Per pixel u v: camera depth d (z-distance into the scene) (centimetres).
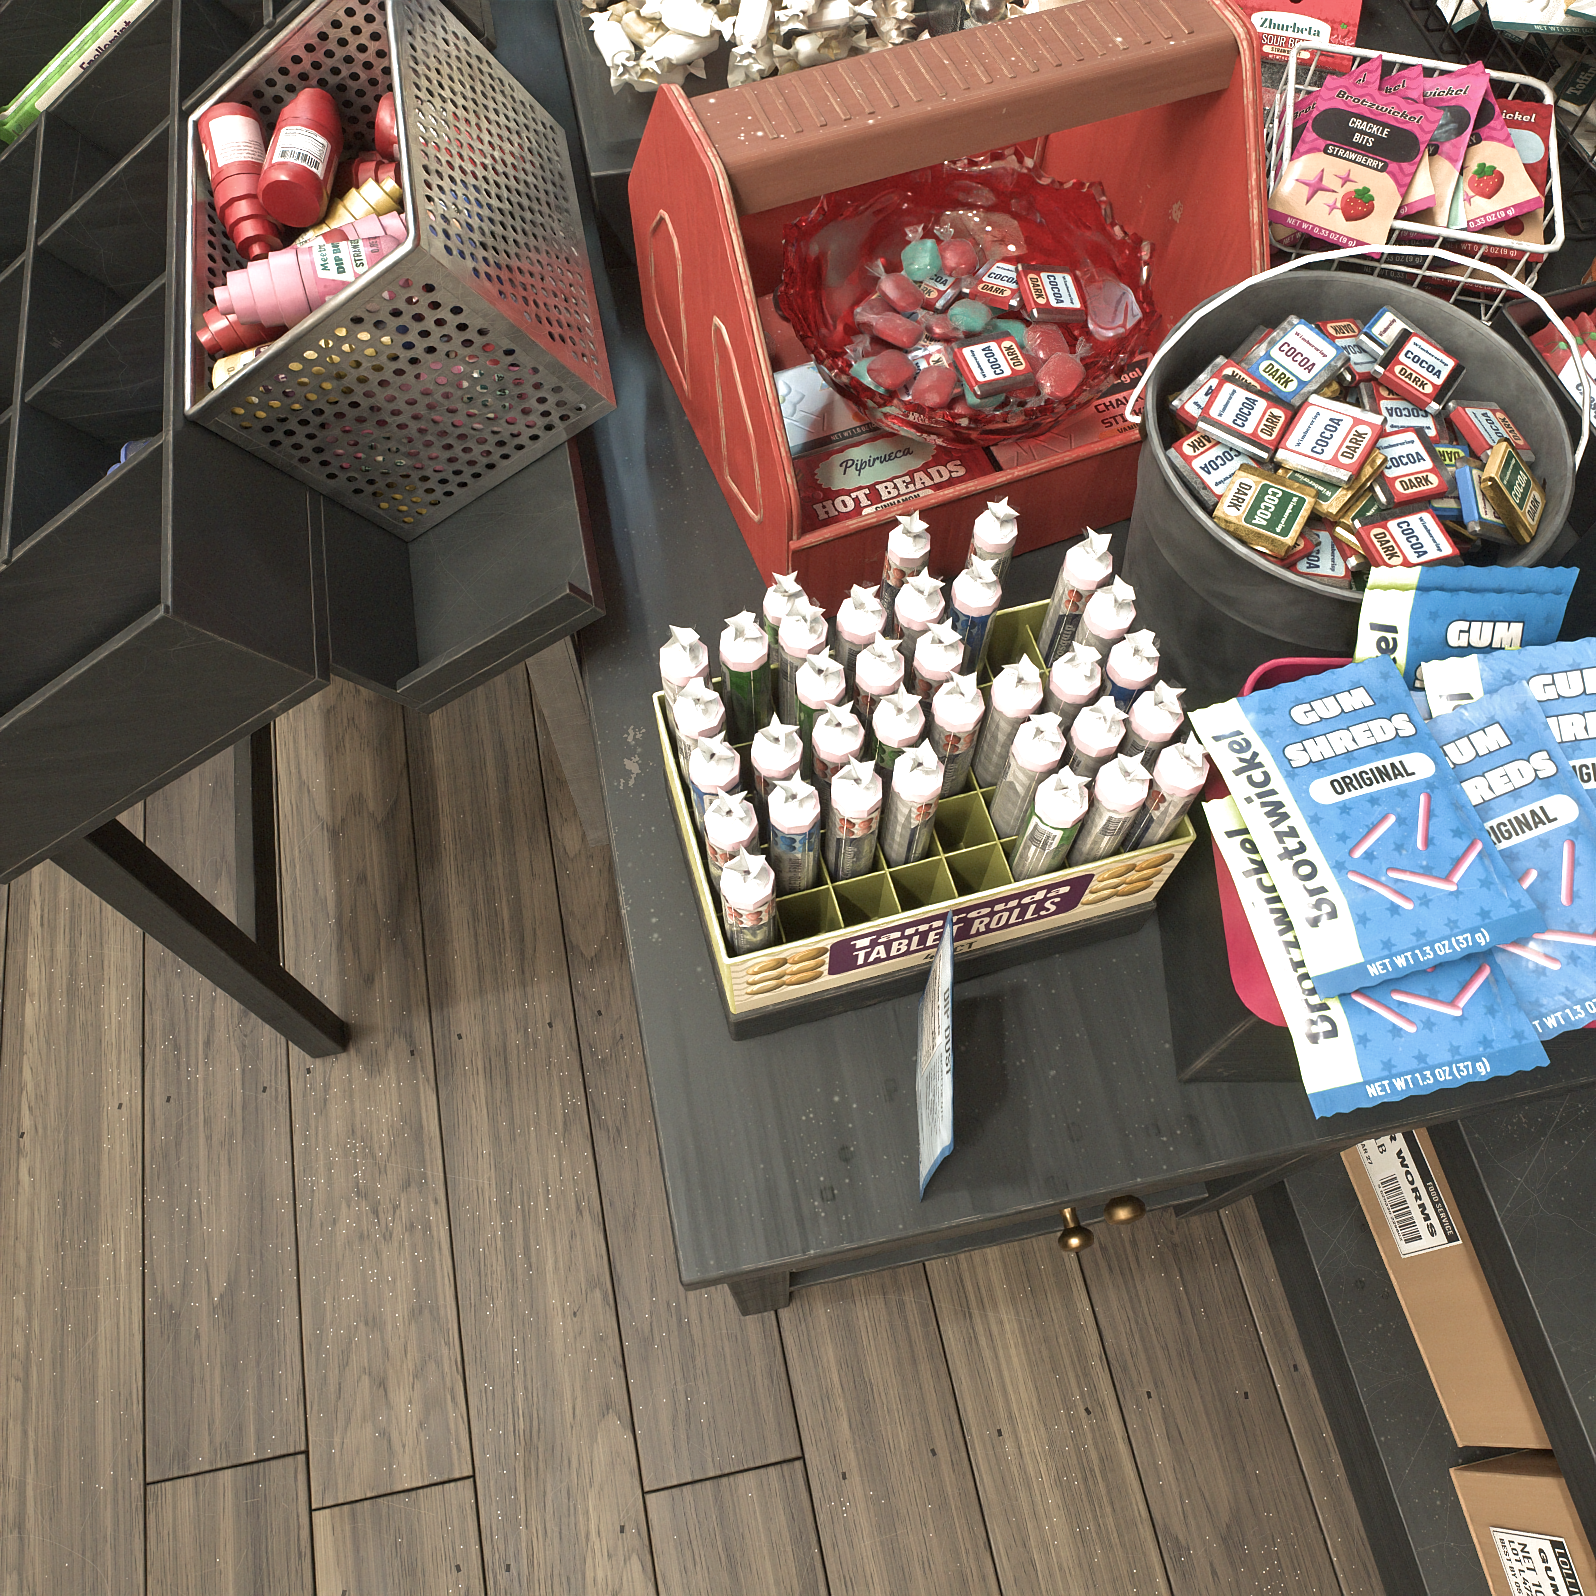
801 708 50.3
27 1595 95.8
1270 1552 97.8
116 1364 102.9
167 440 57.8
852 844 49.9
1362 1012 40.6
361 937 118.7
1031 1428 101.5
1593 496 61.1
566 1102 112.3
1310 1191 99.8
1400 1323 95.6
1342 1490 99.6
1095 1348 104.1
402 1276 106.0
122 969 117.1
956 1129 57.2
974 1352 103.9
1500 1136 74.0
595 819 83.2
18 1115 111.4
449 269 54.8
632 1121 111.7
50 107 77.9
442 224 55.8
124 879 76.6
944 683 49.6
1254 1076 56.9
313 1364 103.1
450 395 62.1
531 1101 112.3
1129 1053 58.7
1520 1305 71.2
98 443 71.2
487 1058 113.9
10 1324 104.0
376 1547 97.5
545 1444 100.8
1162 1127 57.3
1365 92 66.3
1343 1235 98.3
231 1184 109.1
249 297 57.2
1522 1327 71.3
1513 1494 83.6
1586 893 40.8
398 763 126.4
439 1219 108.0
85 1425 100.9
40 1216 107.7
